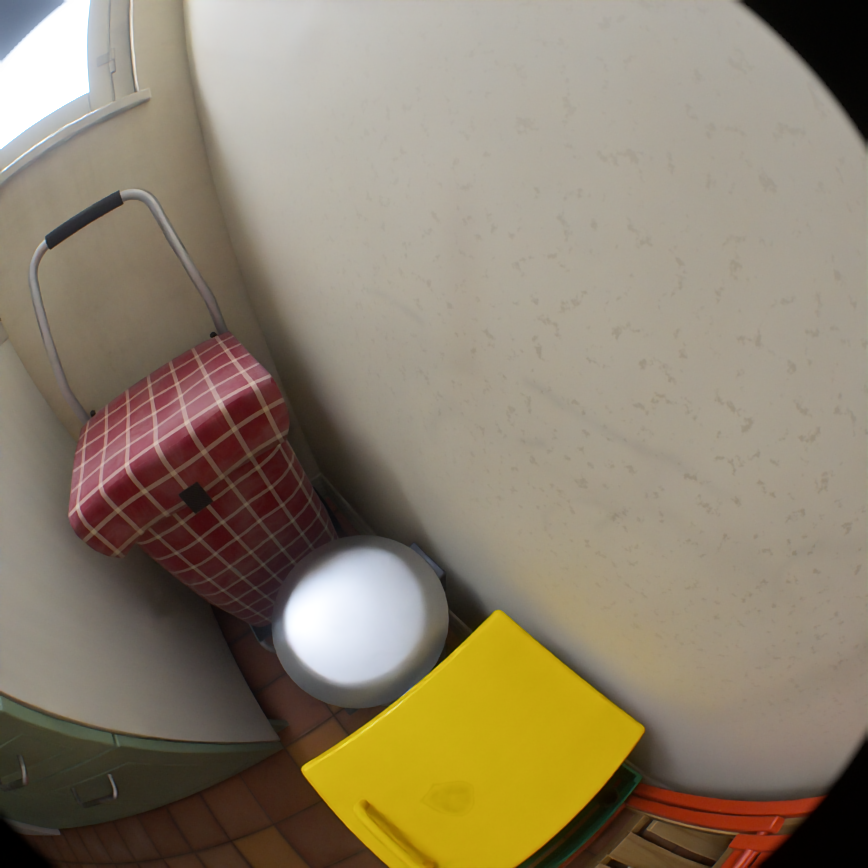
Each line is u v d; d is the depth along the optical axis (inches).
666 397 4.76
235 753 13.29
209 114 11.60
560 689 10.46
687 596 5.98
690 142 2.07
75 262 12.88
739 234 2.33
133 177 12.69
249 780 18.30
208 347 18.32
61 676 5.98
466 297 7.48
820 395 2.11
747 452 3.69
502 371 7.94
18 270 9.50
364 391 15.49
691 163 2.29
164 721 10.16
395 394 13.17
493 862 5.30
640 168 2.96
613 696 11.48
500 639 12.54
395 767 9.11
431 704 10.96
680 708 7.44
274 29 4.77
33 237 9.32
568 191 4.13
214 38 6.34
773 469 3.28
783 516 3.24
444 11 2.63
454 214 6.23
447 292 7.87
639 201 3.33
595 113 2.83
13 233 7.79
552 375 6.76
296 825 15.24
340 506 37.79
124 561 17.52
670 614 6.70
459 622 25.76
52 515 11.50
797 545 2.99
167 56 7.73
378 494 23.52
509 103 3.65
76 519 9.96
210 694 16.34
